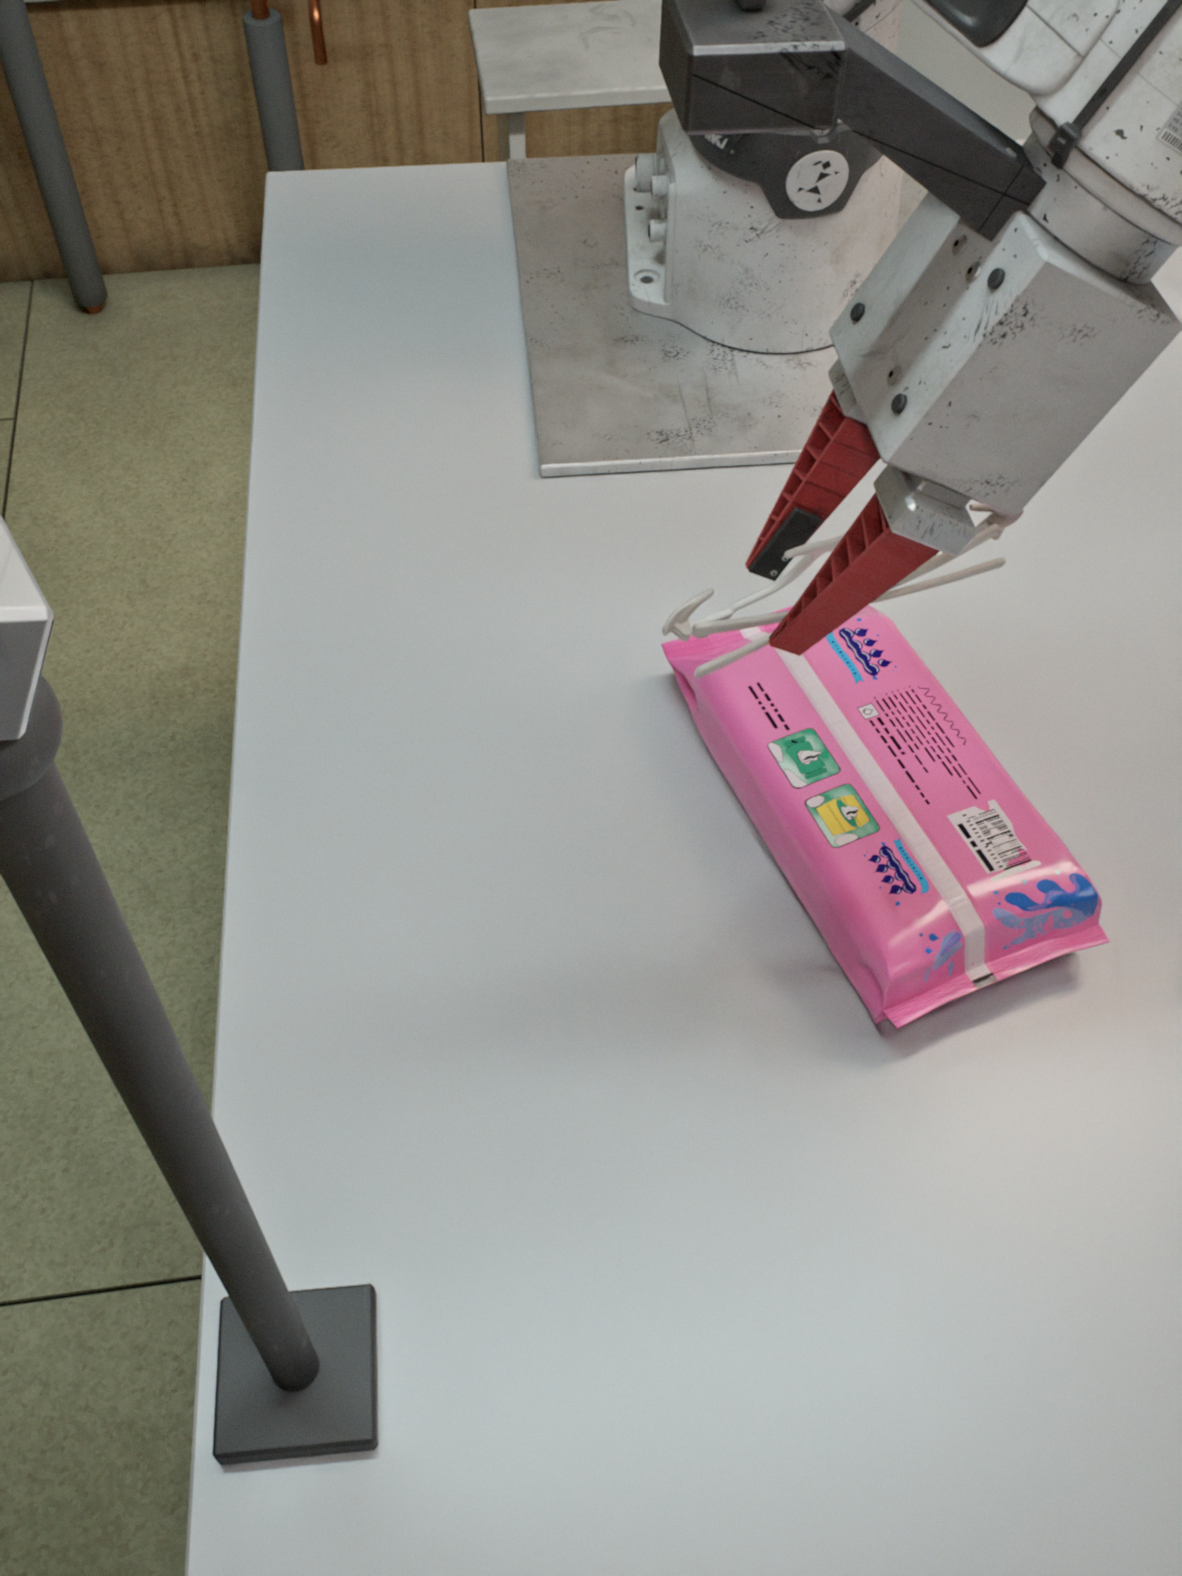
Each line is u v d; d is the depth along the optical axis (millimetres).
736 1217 633
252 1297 495
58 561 1889
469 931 714
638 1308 611
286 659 814
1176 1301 615
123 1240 1379
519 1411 587
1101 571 860
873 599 527
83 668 1785
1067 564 863
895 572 514
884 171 923
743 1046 680
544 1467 575
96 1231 1384
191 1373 1311
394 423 929
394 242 1040
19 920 1579
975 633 830
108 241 2201
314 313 992
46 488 1967
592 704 798
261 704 795
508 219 1057
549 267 1010
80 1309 1342
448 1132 655
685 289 956
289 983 697
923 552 505
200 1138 406
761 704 736
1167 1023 690
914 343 476
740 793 744
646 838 747
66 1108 1455
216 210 2187
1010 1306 613
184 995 1529
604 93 1616
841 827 693
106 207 2160
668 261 951
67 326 2166
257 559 858
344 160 2155
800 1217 634
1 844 291
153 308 2193
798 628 541
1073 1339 605
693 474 904
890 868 679
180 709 1750
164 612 1840
